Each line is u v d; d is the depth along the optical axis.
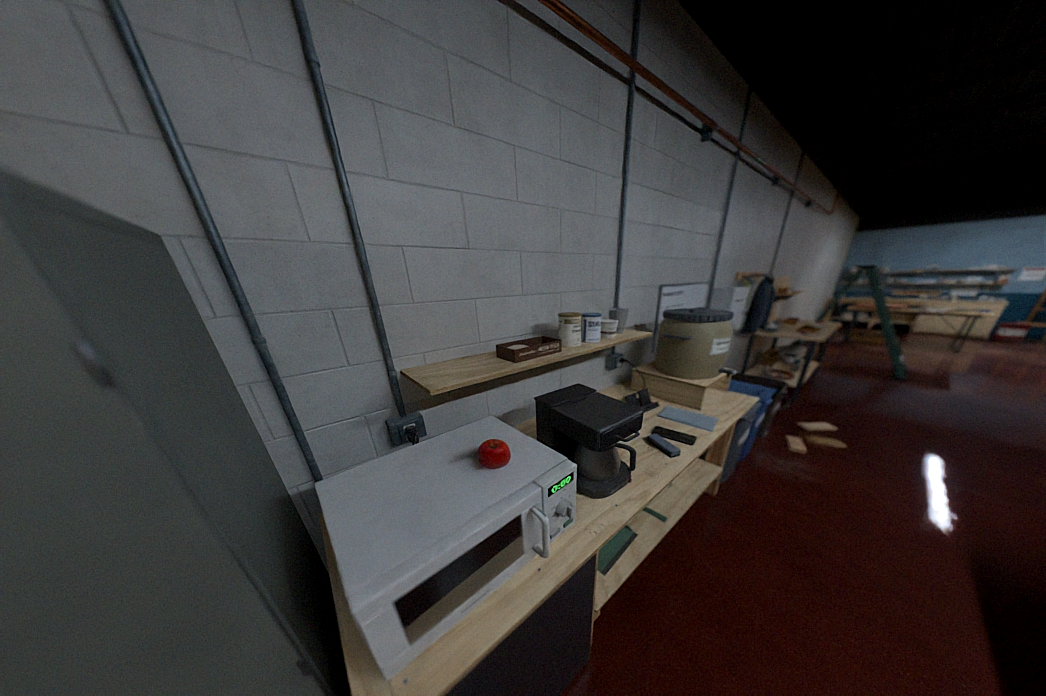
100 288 0.291
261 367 0.675
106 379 0.255
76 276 0.262
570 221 1.147
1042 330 5.218
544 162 1.000
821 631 1.091
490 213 0.926
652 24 1.135
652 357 1.919
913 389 3.235
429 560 0.450
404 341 0.866
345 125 0.651
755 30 1.617
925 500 1.691
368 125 0.677
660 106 1.294
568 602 0.763
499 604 0.572
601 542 0.700
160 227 0.531
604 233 1.291
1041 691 0.923
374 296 0.761
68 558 0.273
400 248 0.790
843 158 3.825
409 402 0.929
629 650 1.050
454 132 0.796
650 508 1.401
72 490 0.263
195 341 0.504
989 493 1.730
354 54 0.629
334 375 0.774
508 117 0.878
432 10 0.693
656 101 1.269
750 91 1.729
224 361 0.633
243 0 0.520
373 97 0.669
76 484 0.264
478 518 0.526
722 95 1.586
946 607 1.157
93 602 0.291
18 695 0.277
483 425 0.855
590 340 1.152
